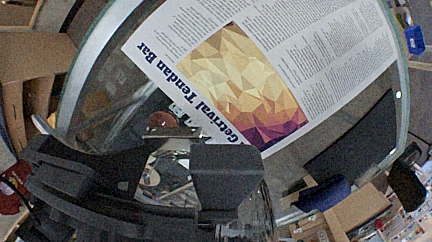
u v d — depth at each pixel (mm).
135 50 108
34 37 342
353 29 83
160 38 104
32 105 663
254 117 139
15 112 318
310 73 115
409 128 1086
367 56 95
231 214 65
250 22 96
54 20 448
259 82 123
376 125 132
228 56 112
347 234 663
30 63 341
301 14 87
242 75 120
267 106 133
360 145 149
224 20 96
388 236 1351
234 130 147
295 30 96
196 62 116
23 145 526
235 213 66
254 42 105
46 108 684
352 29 84
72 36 732
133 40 103
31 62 349
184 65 117
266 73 118
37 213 67
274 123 142
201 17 95
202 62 116
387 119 126
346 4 70
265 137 150
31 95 600
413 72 685
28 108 679
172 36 103
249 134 149
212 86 126
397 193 734
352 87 116
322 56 105
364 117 128
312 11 83
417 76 686
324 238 757
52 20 428
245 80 122
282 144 154
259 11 90
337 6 74
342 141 146
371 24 73
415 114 956
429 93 718
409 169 597
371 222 610
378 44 83
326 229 856
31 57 344
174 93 130
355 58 99
